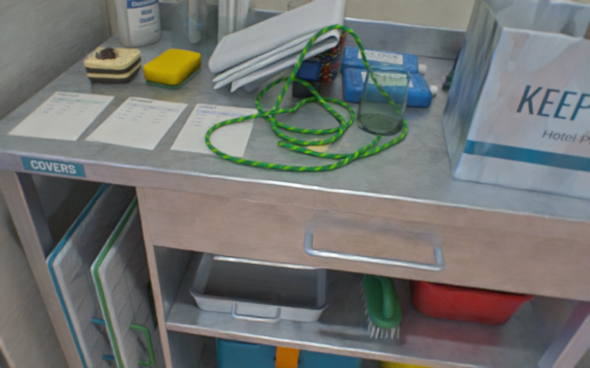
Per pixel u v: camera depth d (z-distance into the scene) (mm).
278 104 696
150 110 707
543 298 1032
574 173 566
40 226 723
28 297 851
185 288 888
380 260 600
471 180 599
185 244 681
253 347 948
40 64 805
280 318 837
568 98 515
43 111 686
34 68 790
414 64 857
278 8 1034
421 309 857
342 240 638
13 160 606
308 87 752
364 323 846
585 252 598
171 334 870
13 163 609
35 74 795
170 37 988
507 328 853
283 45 703
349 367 1005
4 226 759
